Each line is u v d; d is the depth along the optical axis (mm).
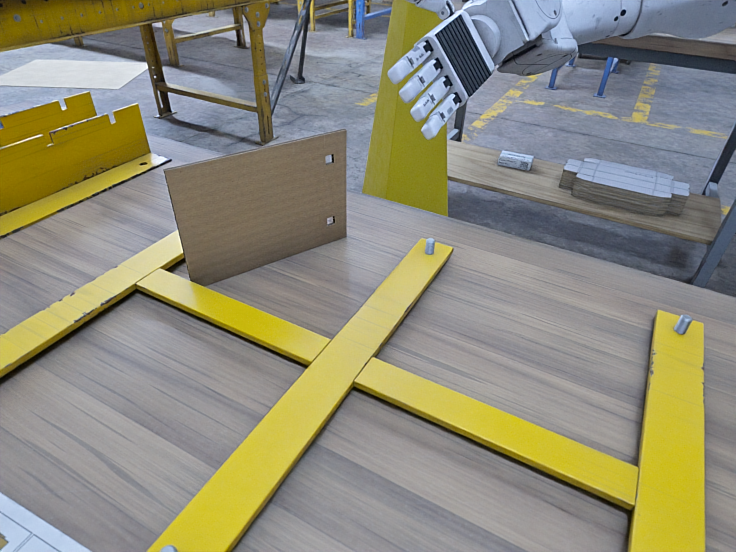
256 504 248
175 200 354
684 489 261
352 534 250
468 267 439
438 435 298
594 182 1873
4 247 444
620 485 262
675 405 306
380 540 248
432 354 352
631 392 329
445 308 393
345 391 308
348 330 352
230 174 368
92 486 266
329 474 276
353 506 261
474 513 260
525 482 275
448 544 247
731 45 1358
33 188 500
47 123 574
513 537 251
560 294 412
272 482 258
